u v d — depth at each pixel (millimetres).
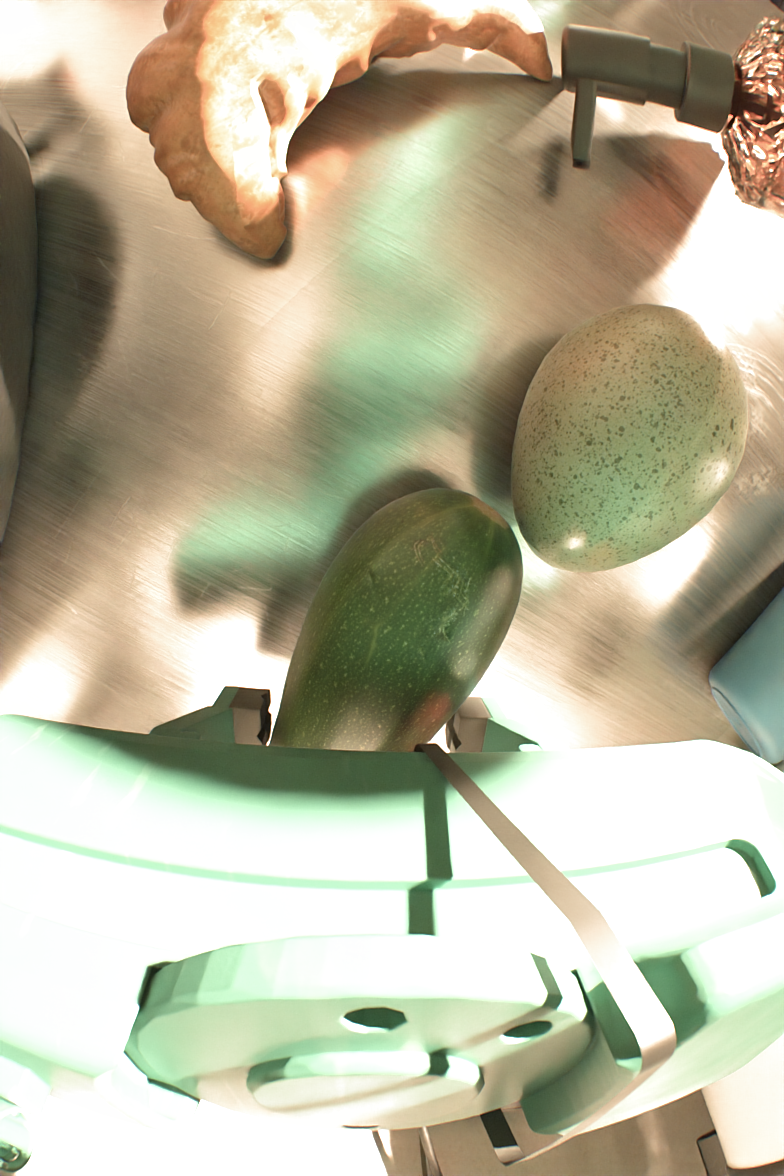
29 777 70
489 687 172
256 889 60
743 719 143
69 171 90
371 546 106
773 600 156
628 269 116
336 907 59
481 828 74
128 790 74
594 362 87
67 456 131
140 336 118
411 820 76
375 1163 159
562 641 166
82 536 141
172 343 120
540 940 53
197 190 81
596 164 100
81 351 118
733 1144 85
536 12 70
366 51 65
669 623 166
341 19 53
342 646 108
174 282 113
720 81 52
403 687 107
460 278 118
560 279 118
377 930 55
